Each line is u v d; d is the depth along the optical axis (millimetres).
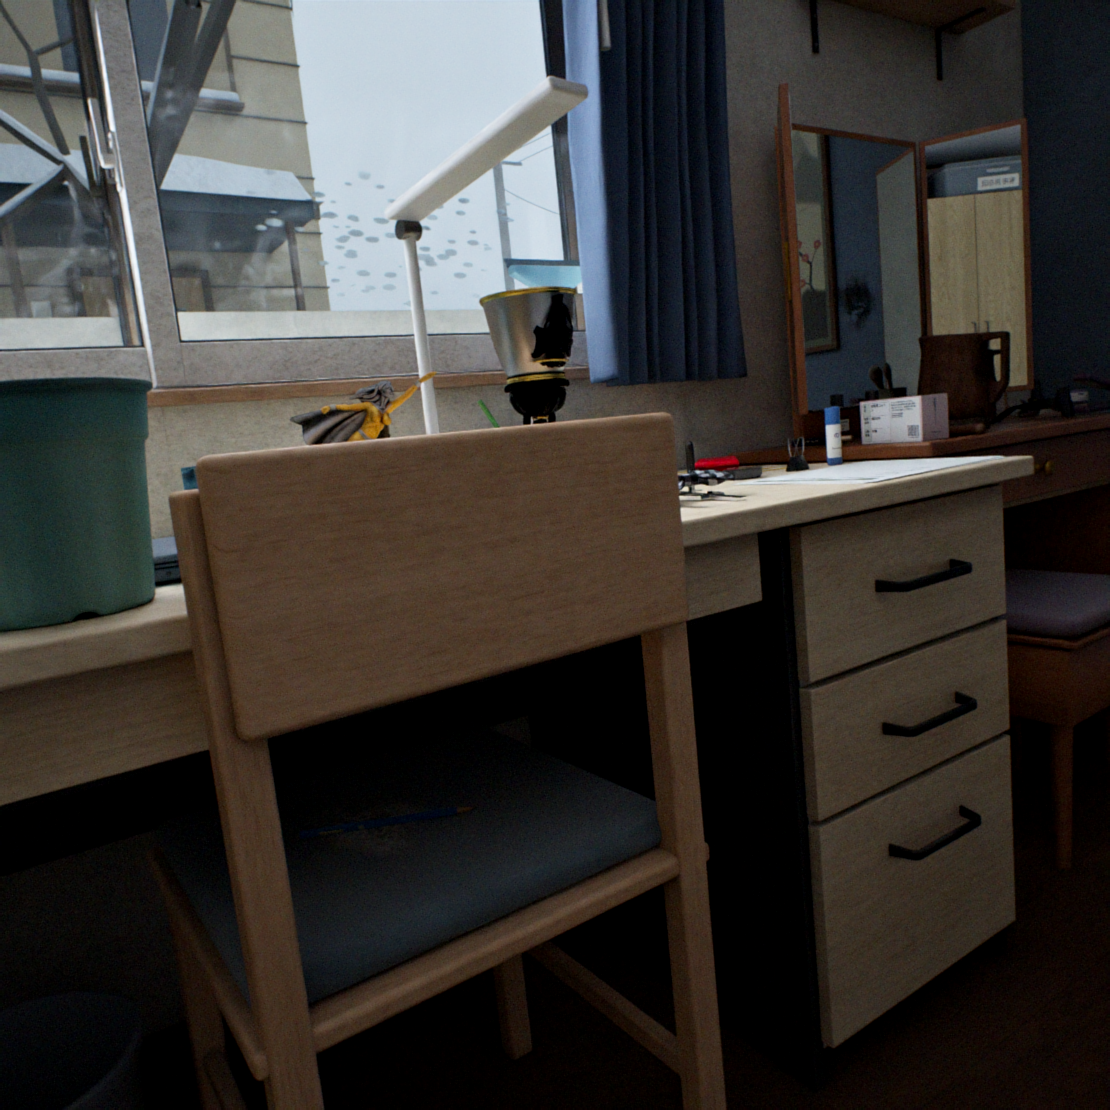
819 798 977
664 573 718
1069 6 2085
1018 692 1448
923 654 1069
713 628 1056
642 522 701
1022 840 1564
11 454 545
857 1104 1014
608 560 684
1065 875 1439
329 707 561
